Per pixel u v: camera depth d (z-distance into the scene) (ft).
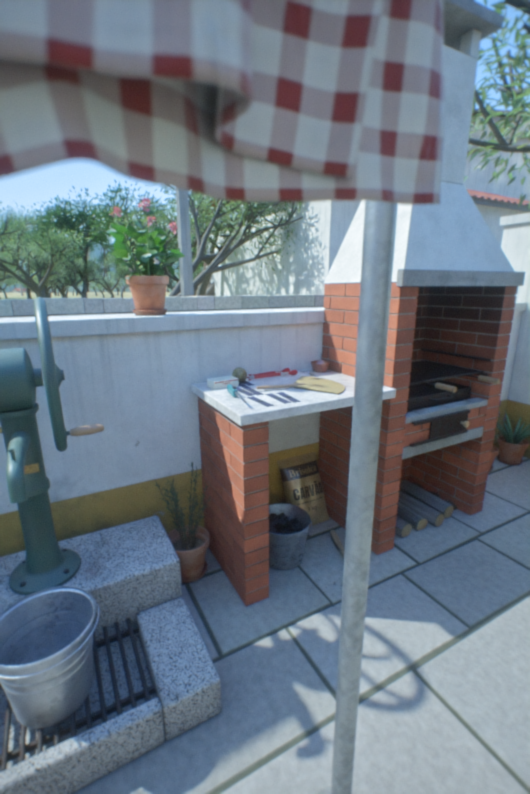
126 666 4.115
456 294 7.200
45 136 0.409
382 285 1.912
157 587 4.842
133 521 6.111
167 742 3.806
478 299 6.833
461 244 5.992
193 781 3.505
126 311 17.329
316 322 6.894
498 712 4.060
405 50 0.655
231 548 5.648
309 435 7.419
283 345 6.680
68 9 0.367
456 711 4.080
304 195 0.667
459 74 5.764
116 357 5.433
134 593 4.709
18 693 3.362
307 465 7.295
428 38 0.662
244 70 0.425
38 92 0.401
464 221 6.141
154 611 4.777
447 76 5.670
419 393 7.308
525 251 9.529
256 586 5.415
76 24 0.371
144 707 3.684
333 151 0.640
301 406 4.854
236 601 5.512
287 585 5.805
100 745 3.440
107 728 3.510
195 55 0.393
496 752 3.719
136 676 4.253
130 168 0.492
